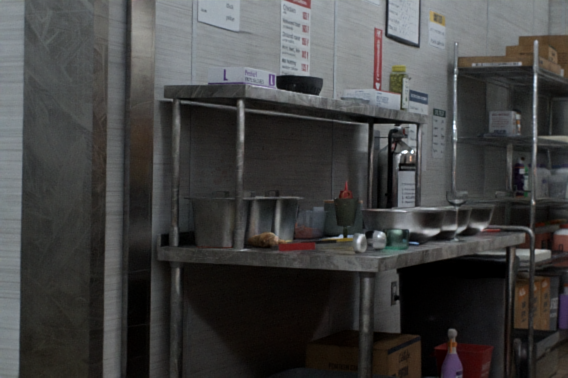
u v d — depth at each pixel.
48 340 2.074
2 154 2.203
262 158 4.356
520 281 6.710
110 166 2.114
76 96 2.049
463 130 6.759
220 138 4.051
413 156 5.352
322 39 4.848
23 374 2.097
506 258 4.949
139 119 2.174
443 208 4.613
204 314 3.973
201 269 3.947
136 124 2.165
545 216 8.754
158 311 3.697
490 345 5.092
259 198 3.761
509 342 4.940
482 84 7.110
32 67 2.087
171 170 3.654
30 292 2.090
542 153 8.450
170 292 3.763
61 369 2.063
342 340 4.295
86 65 2.040
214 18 3.986
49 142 2.072
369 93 4.679
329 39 4.916
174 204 3.644
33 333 2.088
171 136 3.747
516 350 5.430
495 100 7.397
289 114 4.566
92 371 2.051
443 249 3.907
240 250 3.537
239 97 3.549
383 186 5.351
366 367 3.384
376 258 3.341
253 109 4.206
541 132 8.609
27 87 2.091
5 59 2.199
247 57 4.226
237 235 3.550
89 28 2.037
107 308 2.115
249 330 4.288
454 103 6.431
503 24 7.538
